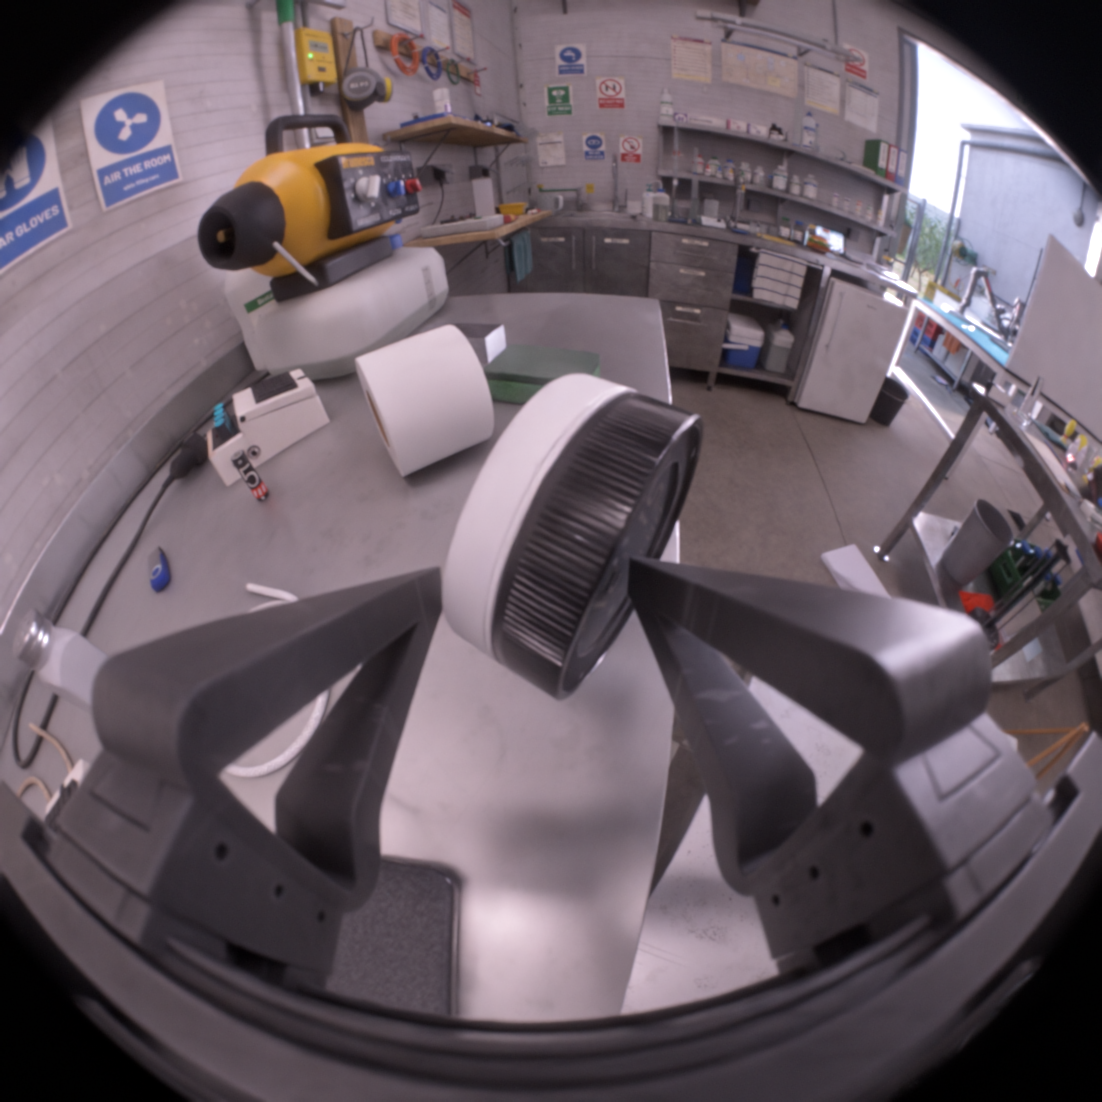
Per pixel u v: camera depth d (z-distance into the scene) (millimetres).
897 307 1197
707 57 805
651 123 1236
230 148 279
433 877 119
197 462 340
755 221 1496
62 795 75
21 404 150
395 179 325
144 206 207
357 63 372
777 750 55
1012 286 1327
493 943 110
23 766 100
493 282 1570
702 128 1073
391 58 440
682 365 1900
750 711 61
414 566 239
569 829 144
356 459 314
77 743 140
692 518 1416
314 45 228
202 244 220
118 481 312
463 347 239
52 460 216
